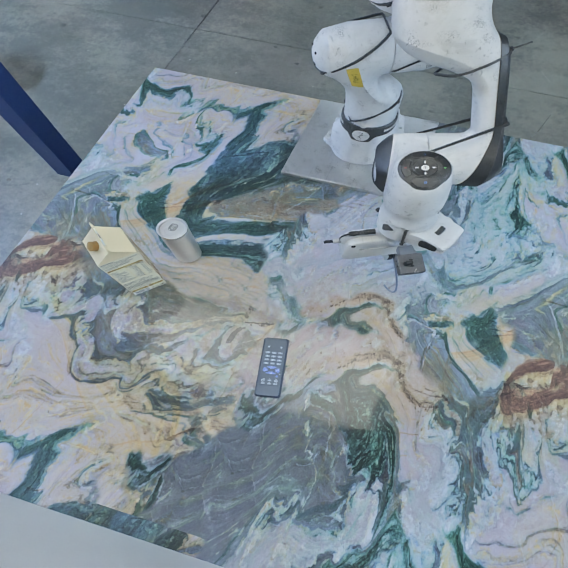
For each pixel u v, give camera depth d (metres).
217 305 1.019
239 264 1.059
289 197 1.131
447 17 0.536
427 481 0.867
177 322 1.005
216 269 1.055
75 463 0.892
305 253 1.067
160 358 0.973
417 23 0.550
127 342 0.989
